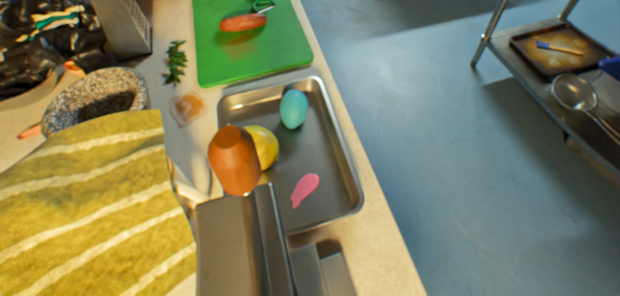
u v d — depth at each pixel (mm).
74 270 462
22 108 705
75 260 464
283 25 889
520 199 1277
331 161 621
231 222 227
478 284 1086
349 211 526
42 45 692
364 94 1642
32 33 732
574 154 1420
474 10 2149
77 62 699
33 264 451
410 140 1462
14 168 470
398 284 483
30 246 451
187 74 775
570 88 1372
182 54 813
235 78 754
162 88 744
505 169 1365
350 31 1987
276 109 704
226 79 750
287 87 721
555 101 1356
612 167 1173
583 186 1327
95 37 765
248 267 207
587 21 2081
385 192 1296
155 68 788
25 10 724
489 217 1228
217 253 213
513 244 1168
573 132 1256
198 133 663
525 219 1227
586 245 1194
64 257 462
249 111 700
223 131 172
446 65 1792
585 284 1128
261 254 186
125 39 771
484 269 1114
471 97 1637
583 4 2212
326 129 670
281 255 212
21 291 444
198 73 762
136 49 798
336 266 484
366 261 504
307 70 787
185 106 709
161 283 480
